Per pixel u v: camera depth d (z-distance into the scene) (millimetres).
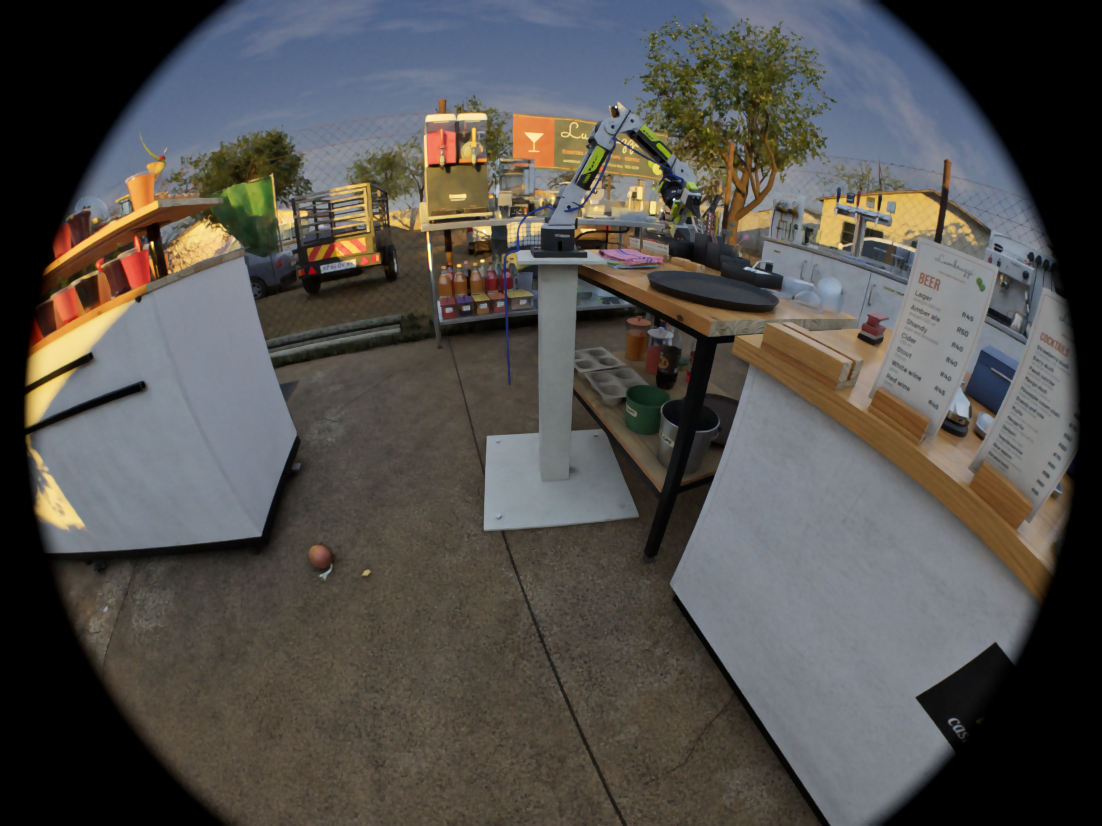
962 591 203
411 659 738
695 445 862
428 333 2639
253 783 343
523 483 1304
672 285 795
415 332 2688
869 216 1707
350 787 425
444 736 579
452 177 1998
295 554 961
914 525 281
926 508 266
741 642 608
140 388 516
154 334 501
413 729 582
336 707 587
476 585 949
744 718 587
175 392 586
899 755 207
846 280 1768
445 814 418
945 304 226
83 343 386
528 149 2437
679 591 835
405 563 994
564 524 1146
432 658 748
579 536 1114
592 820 423
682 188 912
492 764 533
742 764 488
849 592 372
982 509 181
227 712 471
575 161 2607
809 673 426
